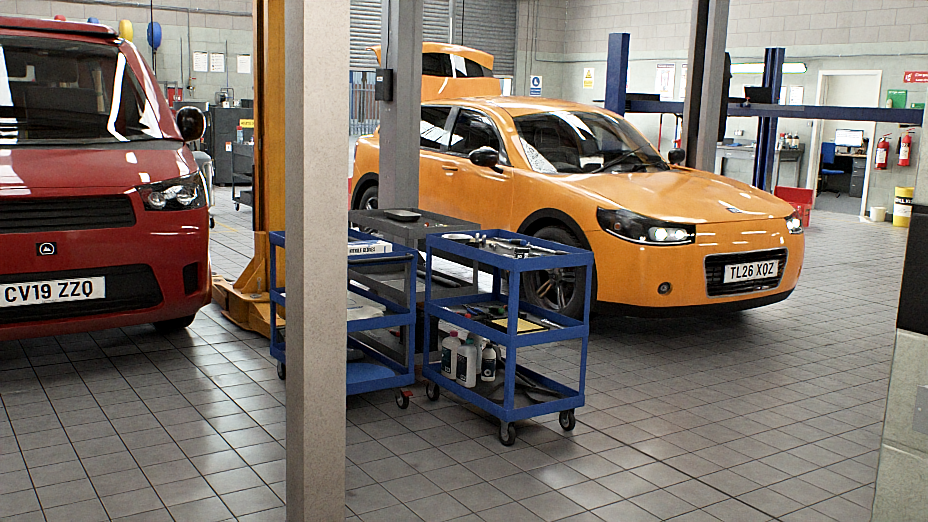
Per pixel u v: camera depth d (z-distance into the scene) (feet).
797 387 15.752
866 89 52.003
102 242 14.567
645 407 14.450
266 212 18.406
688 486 11.516
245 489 11.005
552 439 12.952
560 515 10.589
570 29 57.544
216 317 19.210
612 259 17.551
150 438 12.487
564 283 19.040
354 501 10.770
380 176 20.417
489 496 11.031
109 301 14.773
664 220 17.347
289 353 7.128
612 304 17.730
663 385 15.608
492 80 28.260
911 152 38.919
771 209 19.101
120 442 12.311
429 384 14.354
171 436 12.591
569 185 18.715
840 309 22.028
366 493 10.997
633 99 34.089
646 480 11.665
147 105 17.503
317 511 7.208
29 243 13.940
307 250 6.745
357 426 13.213
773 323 20.384
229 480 11.231
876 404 14.987
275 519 10.252
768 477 11.880
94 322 14.775
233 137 44.618
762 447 12.920
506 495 11.085
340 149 6.748
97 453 11.918
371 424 13.300
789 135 43.698
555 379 15.739
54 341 17.017
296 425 7.115
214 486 11.047
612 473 11.840
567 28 57.788
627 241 17.419
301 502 7.147
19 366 15.450
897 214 38.276
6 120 21.100
